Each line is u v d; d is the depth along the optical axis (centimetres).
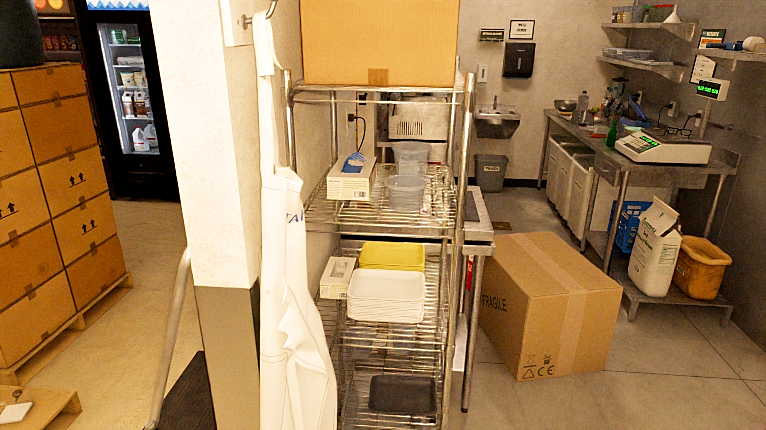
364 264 161.7
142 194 471.9
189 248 95.7
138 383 238.0
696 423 217.6
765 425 216.9
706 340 275.3
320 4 105.1
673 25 350.6
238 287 98.2
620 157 313.8
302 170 137.8
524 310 227.2
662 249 276.4
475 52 484.1
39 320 245.8
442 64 107.5
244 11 84.5
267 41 87.2
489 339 274.2
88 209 279.1
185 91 83.6
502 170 501.1
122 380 239.9
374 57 108.3
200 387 141.2
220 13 78.8
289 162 114.9
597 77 482.8
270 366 103.2
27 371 243.1
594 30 466.7
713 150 314.3
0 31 220.3
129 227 418.2
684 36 352.7
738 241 291.3
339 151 198.6
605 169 324.8
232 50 84.4
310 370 113.2
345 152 214.4
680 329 285.1
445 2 102.6
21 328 234.6
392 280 148.9
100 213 289.7
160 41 80.7
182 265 100.2
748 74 288.6
